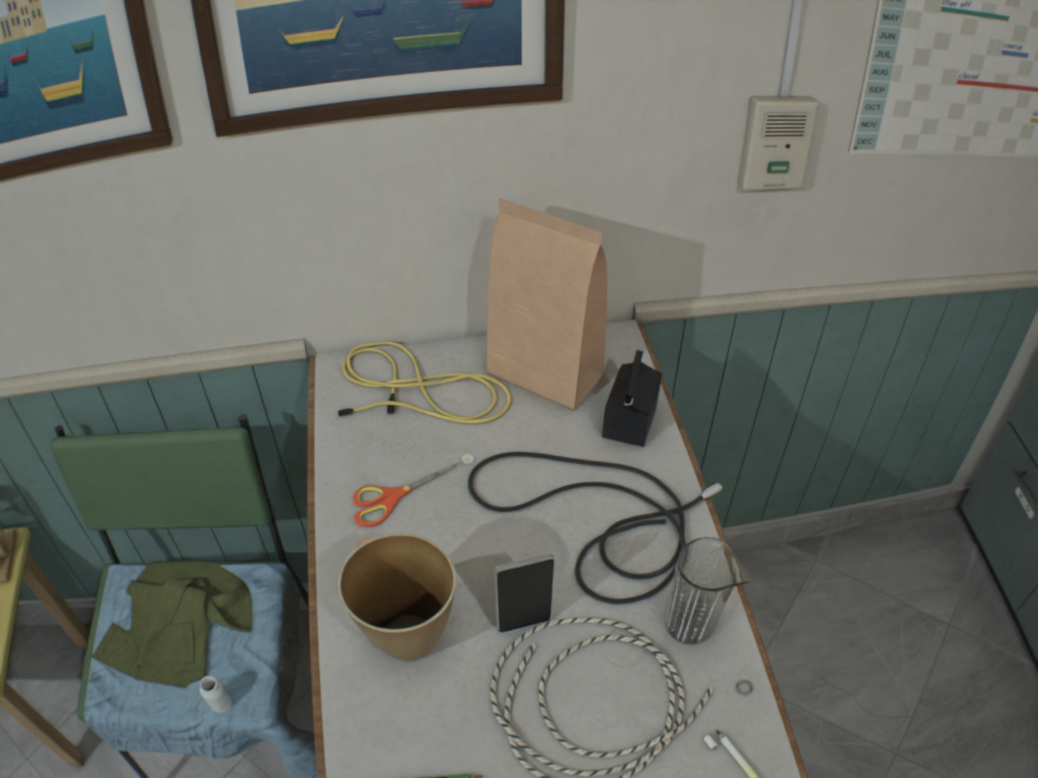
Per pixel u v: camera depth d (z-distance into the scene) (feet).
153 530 6.204
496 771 3.327
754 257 5.259
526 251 4.397
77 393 5.106
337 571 4.057
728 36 4.140
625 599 3.917
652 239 5.043
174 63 3.759
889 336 5.957
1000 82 4.476
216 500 5.327
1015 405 6.963
